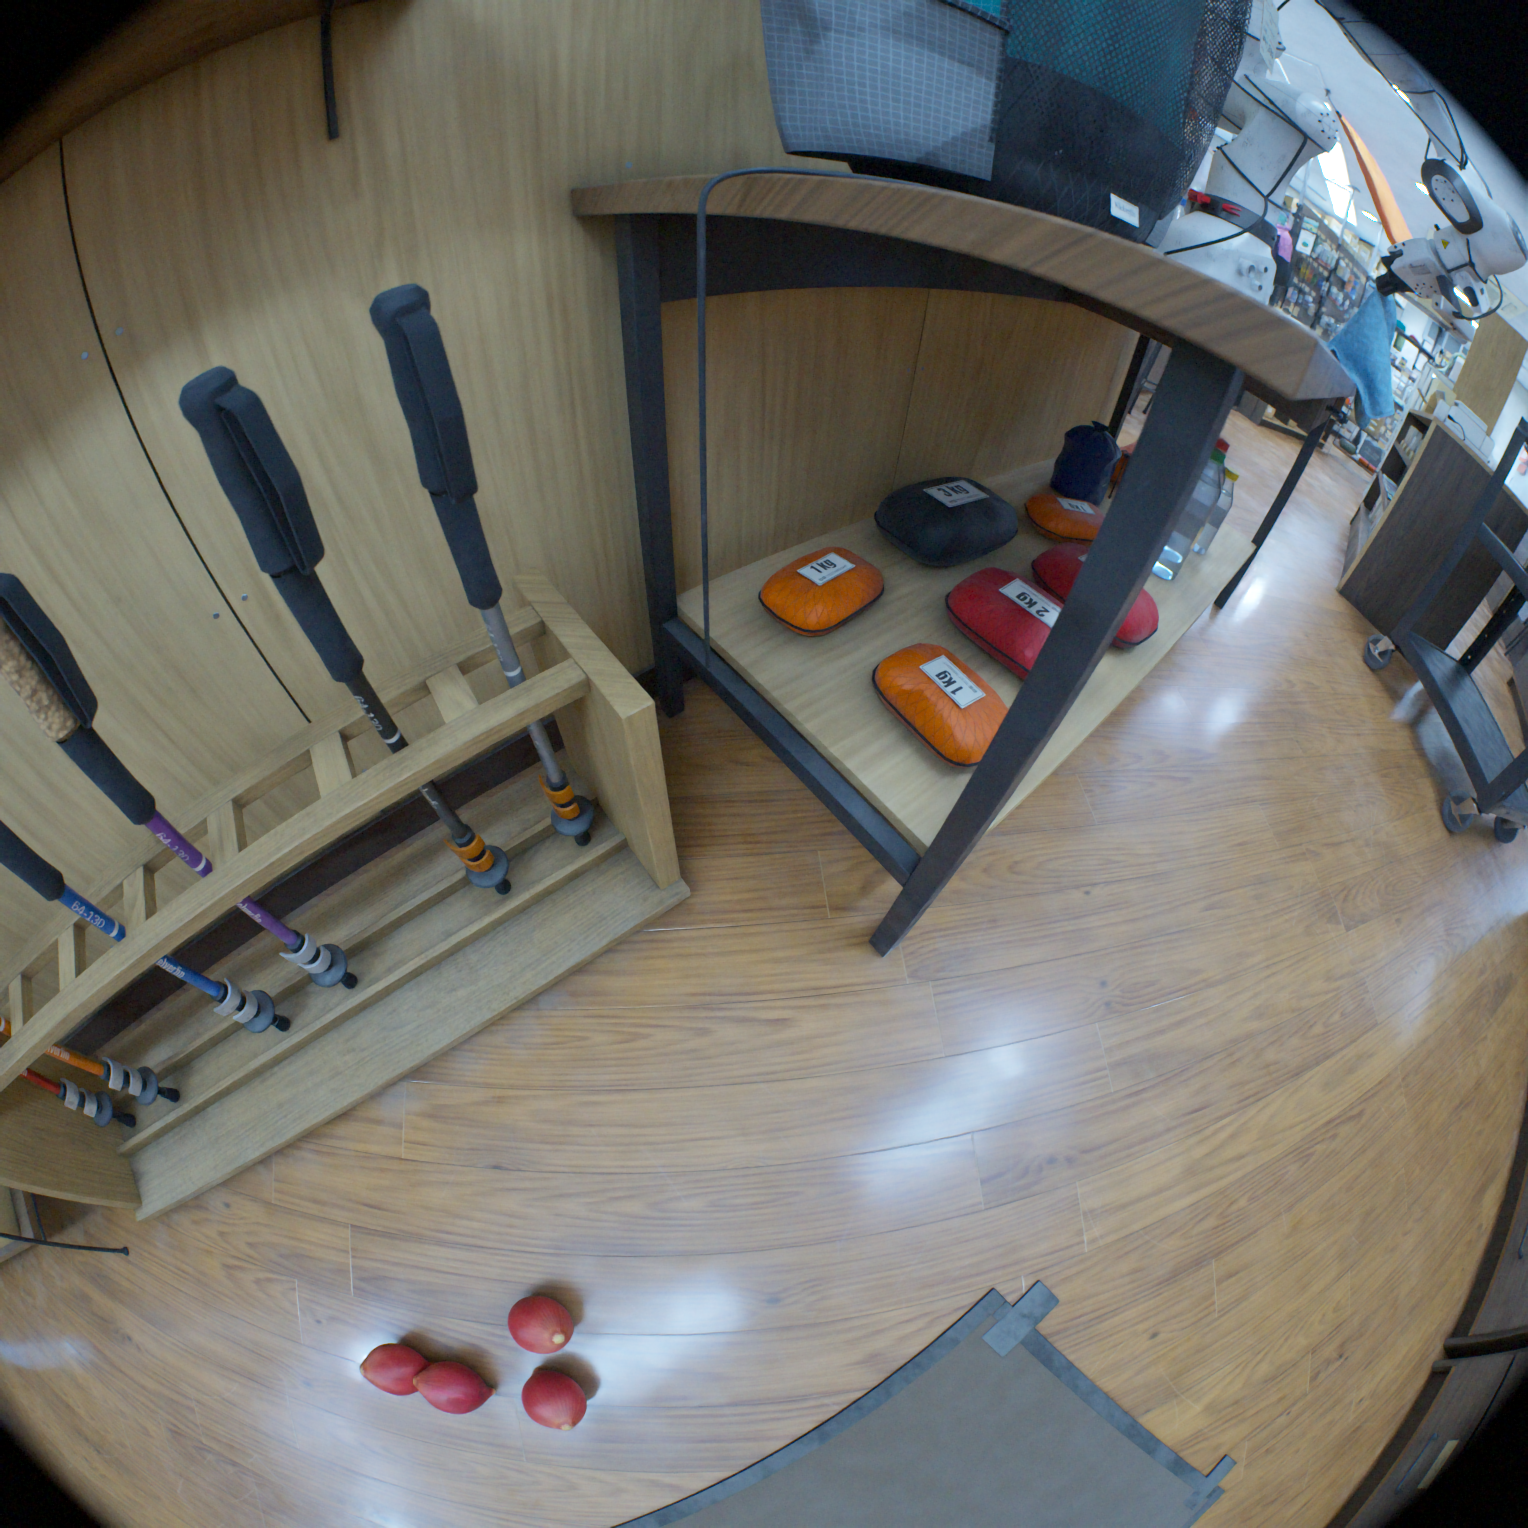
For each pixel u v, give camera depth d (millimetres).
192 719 457
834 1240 534
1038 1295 472
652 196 289
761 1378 435
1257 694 1054
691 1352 452
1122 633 725
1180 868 804
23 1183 197
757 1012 689
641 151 342
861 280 544
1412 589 1137
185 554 357
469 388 448
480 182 296
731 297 529
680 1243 530
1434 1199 370
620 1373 431
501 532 590
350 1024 598
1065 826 846
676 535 757
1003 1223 534
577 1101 618
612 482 635
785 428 727
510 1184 554
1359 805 885
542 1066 639
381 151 222
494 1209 534
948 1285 495
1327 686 1105
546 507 604
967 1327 458
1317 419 542
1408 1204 392
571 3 172
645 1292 493
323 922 670
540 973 657
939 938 745
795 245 468
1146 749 941
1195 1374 355
